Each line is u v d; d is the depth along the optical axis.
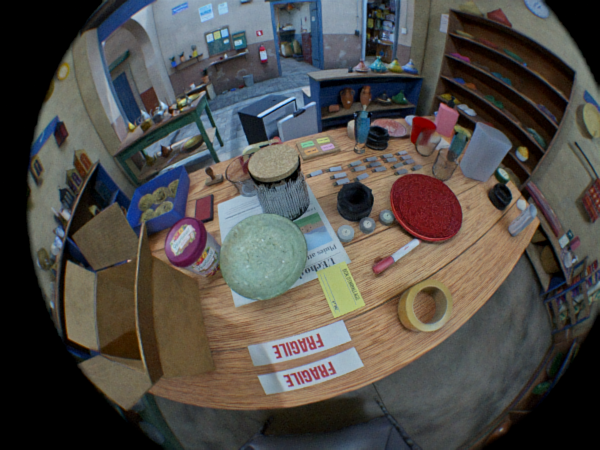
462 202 0.463
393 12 4.720
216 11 2.059
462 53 1.254
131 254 0.205
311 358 0.261
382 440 0.227
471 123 1.643
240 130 2.360
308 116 1.517
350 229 0.416
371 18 4.981
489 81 1.138
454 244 0.386
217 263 0.357
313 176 0.537
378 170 0.541
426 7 1.174
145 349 0.081
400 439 0.179
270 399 0.198
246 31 2.798
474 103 1.477
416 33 1.512
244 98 3.220
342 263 0.380
